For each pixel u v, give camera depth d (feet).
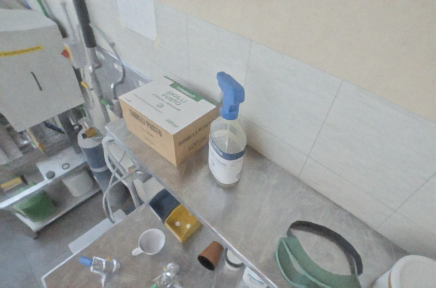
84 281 2.868
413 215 1.457
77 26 3.525
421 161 1.274
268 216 1.744
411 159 1.308
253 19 1.566
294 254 1.328
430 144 1.204
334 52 1.324
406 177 1.377
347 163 1.619
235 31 1.711
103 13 2.913
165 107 1.967
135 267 3.046
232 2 1.608
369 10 1.106
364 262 1.545
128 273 2.986
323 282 1.224
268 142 2.044
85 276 2.908
